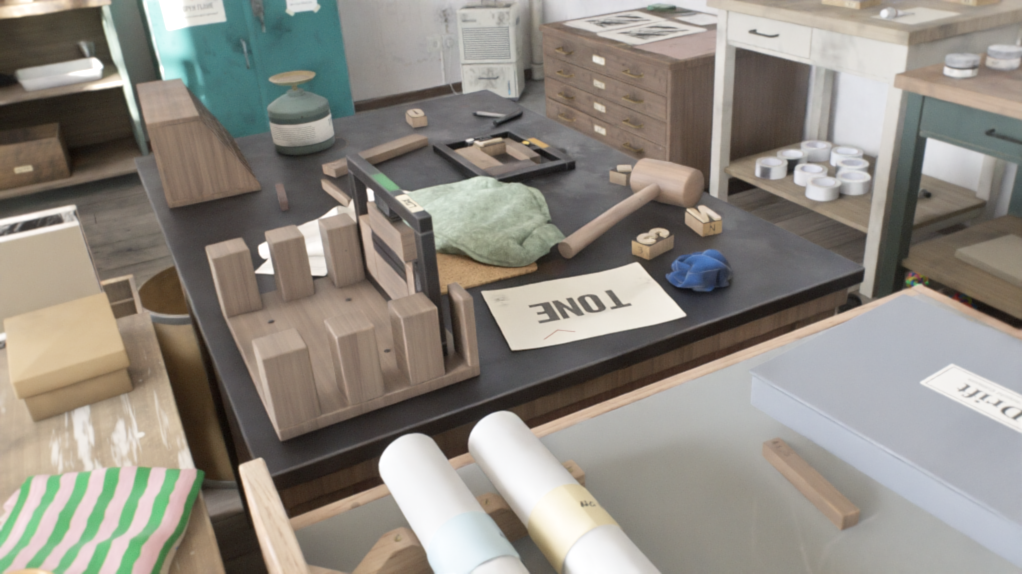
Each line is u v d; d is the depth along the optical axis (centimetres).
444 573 59.2
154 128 134.6
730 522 70.0
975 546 66.1
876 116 333.6
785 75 349.7
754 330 104.3
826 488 70.4
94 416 89.0
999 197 296.2
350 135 170.2
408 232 91.4
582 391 94.8
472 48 498.6
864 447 73.2
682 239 118.2
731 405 84.0
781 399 80.0
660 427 81.6
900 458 70.3
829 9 270.4
